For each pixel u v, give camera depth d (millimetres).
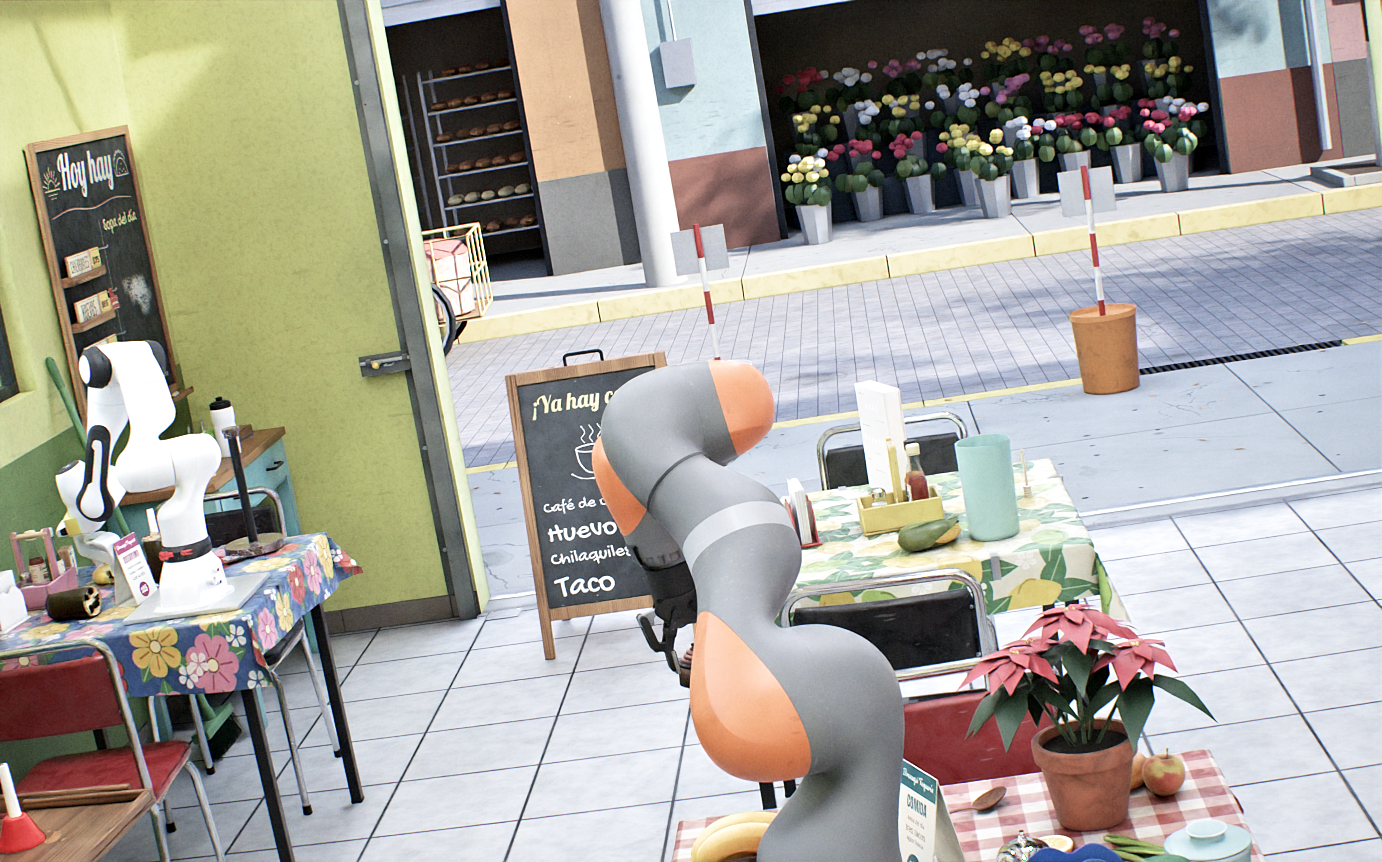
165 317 6978
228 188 7020
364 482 7216
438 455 7107
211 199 7033
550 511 6605
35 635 4868
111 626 4835
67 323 6081
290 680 6850
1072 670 2729
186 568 4843
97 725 4479
